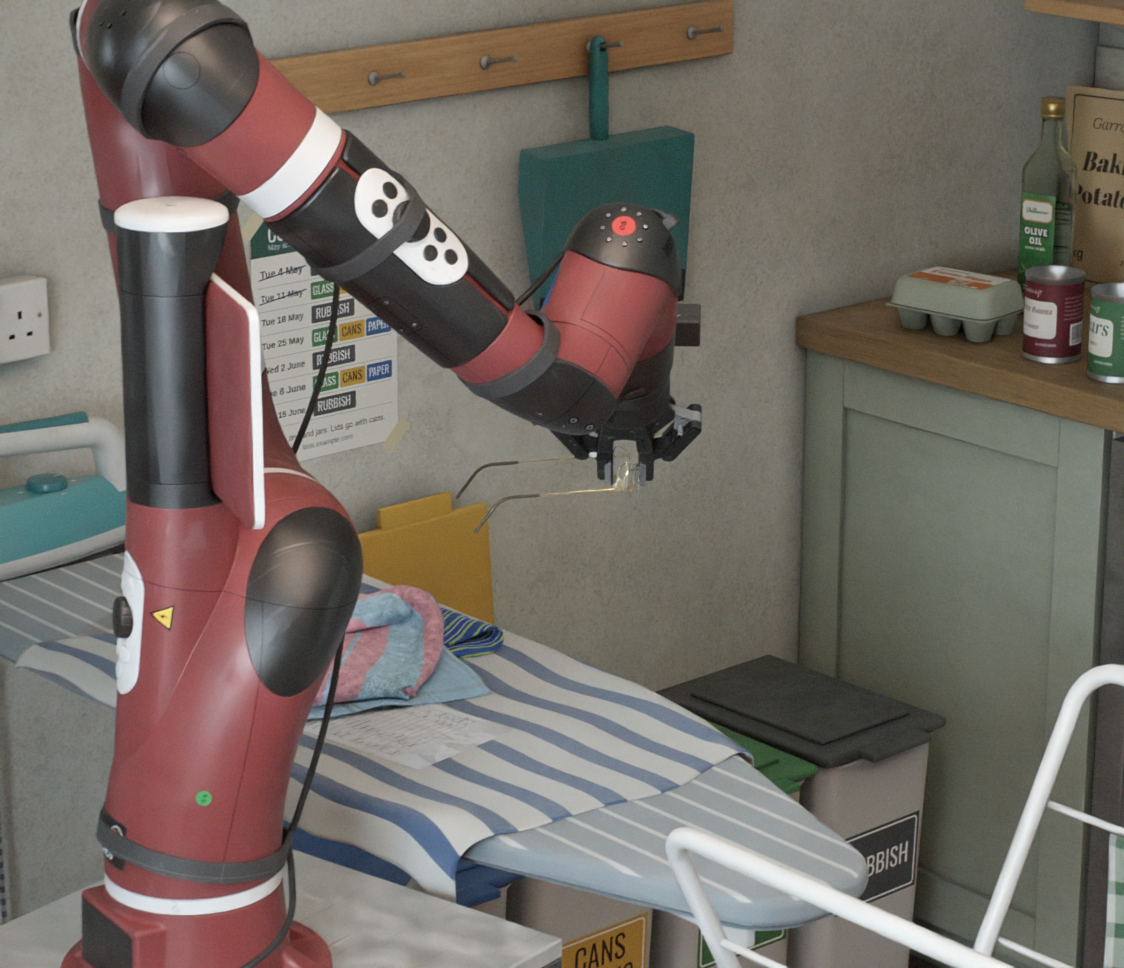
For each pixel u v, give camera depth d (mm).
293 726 2403
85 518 3400
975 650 4202
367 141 3755
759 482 4325
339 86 3687
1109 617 4011
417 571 3893
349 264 2363
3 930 2582
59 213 3498
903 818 4096
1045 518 4064
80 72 2460
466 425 3956
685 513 4245
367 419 3848
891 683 4333
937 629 4247
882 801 4059
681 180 4003
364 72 3707
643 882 2612
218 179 2350
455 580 3935
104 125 2477
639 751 2864
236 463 2288
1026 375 4013
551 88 3924
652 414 2673
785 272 4267
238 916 2433
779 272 4260
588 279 2492
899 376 4200
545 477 4063
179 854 2403
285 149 2322
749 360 4260
